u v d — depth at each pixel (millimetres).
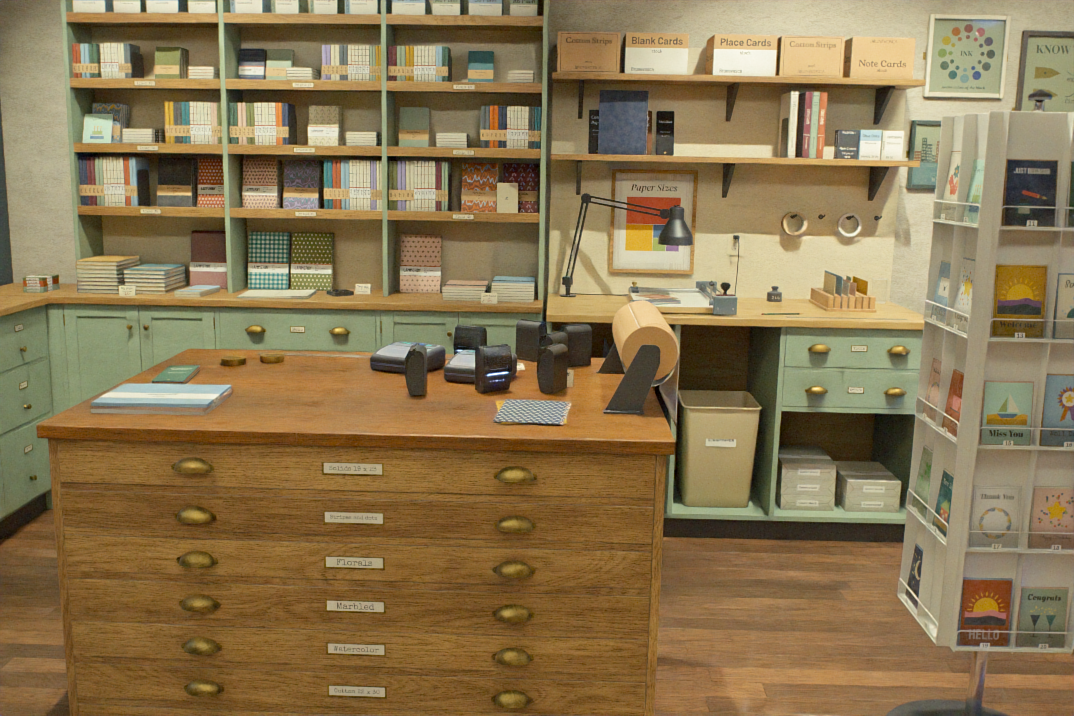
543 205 4134
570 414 2204
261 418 2123
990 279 2205
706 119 4265
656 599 2085
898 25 4201
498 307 4027
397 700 2145
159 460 2062
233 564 2099
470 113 4296
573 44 4016
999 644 2353
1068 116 2144
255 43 4270
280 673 2142
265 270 4376
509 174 4280
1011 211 2174
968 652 3091
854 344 3813
